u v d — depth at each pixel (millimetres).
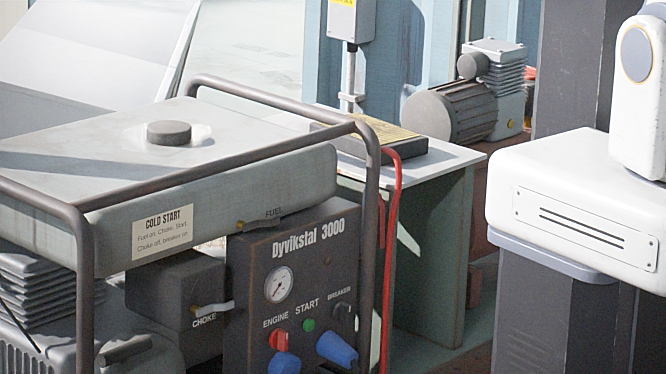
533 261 1768
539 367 1780
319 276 2504
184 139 2459
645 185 1488
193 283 2301
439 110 3009
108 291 2461
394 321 2994
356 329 2685
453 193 2851
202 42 6289
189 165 2361
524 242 1780
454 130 3004
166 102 2688
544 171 1527
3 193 2167
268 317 2420
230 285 2405
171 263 2327
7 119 2768
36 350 2241
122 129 2521
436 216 2886
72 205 2095
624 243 1450
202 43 6272
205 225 2299
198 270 2312
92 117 2776
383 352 2620
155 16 3516
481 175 3084
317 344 2528
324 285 2519
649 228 1428
